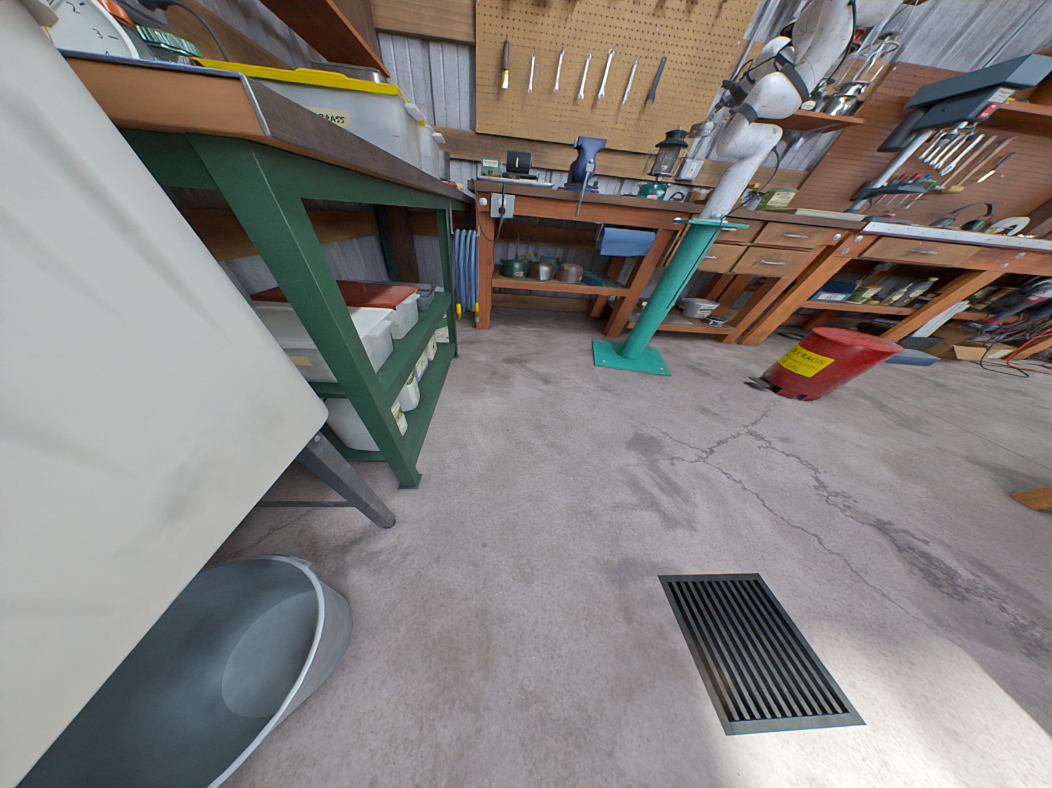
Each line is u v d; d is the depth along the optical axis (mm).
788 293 1671
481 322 1776
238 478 203
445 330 1458
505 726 415
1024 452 1130
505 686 450
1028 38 1258
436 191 629
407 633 496
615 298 2073
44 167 108
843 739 432
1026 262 1529
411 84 1324
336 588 545
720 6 1141
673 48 1225
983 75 1130
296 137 201
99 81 160
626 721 429
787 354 1334
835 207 1742
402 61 1267
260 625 486
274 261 263
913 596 620
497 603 545
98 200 124
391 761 381
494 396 1159
